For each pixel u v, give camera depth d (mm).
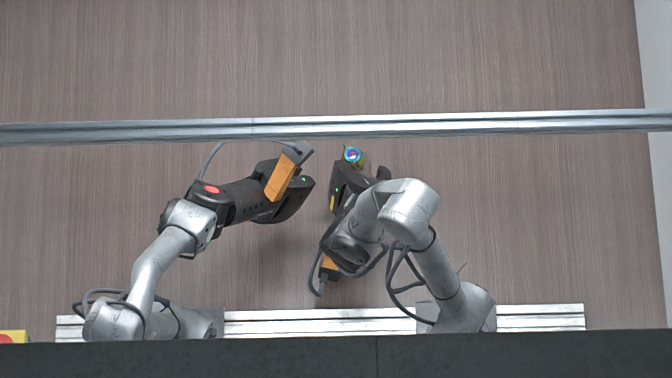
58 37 2980
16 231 2836
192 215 2391
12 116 2920
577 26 2979
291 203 2626
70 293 2792
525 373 908
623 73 2942
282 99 2928
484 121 1770
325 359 912
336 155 2885
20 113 2922
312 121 1767
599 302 2777
